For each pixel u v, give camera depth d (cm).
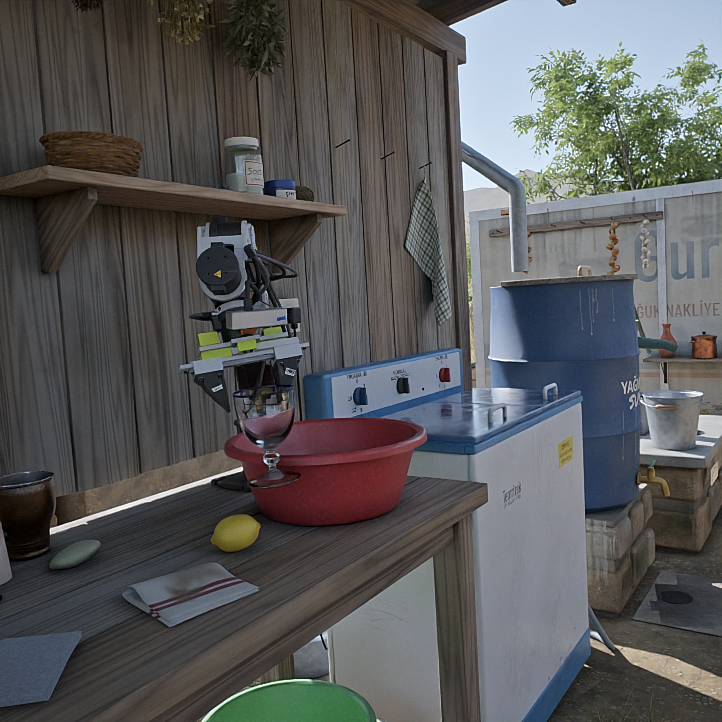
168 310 149.9
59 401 128.8
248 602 88.6
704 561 302.8
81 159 118.7
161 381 148.3
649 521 318.4
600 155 1436.2
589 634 222.7
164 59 149.4
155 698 71.0
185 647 77.7
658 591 274.2
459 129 261.6
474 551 156.3
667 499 314.4
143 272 144.5
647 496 290.0
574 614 211.5
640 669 220.4
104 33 137.3
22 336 123.0
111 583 97.7
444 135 254.9
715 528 342.4
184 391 153.5
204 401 158.3
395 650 170.7
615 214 570.0
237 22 155.1
